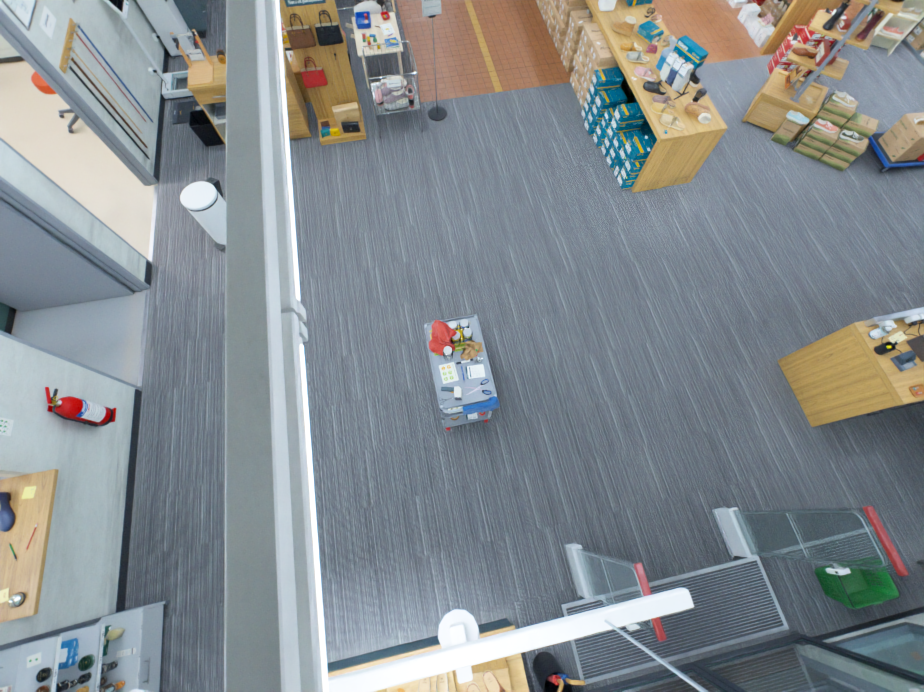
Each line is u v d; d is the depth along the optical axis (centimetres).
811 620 348.8
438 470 390.1
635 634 343.0
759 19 617.9
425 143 544.1
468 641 91.4
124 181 513.8
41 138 538.4
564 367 430.2
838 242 493.9
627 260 480.4
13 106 559.2
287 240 72.7
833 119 514.8
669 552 366.7
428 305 455.1
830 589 348.2
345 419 406.9
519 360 432.4
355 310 451.6
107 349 430.9
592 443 401.4
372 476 387.3
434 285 464.5
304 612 51.8
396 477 387.3
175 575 354.9
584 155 540.0
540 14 648.5
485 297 459.7
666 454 398.5
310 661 50.0
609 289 465.6
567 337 443.0
